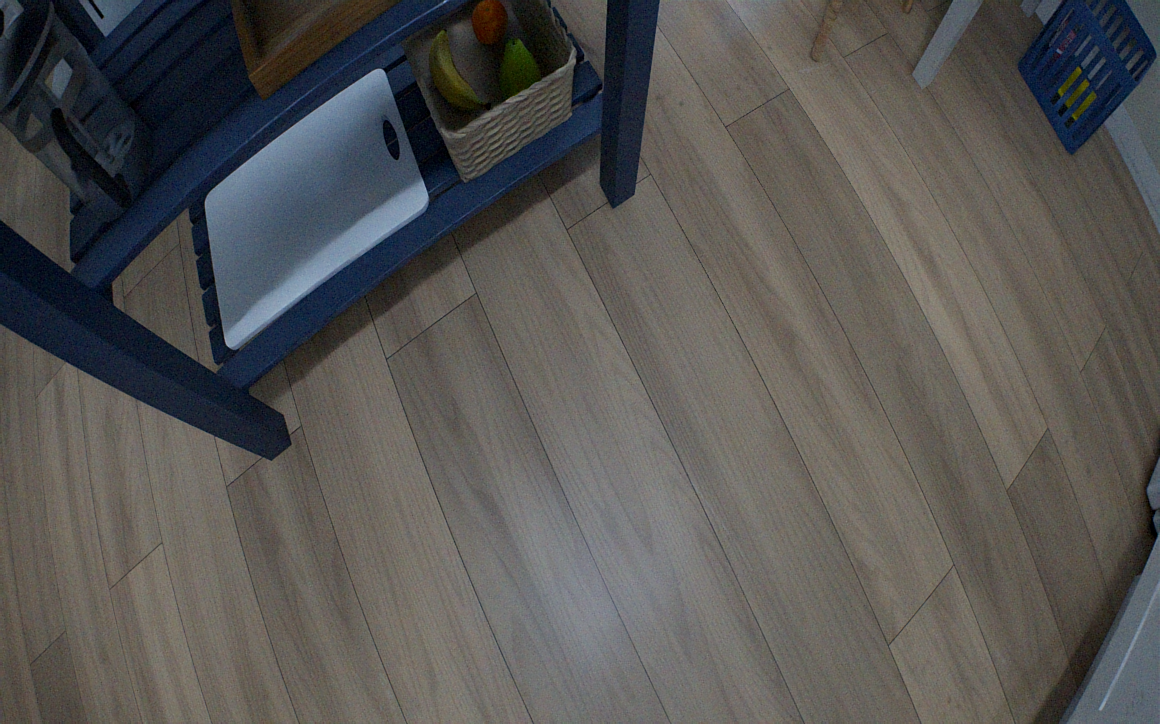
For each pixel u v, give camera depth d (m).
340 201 0.760
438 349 0.855
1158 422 0.835
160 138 0.445
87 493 0.777
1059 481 0.807
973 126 0.995
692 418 0.834
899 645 0.748
